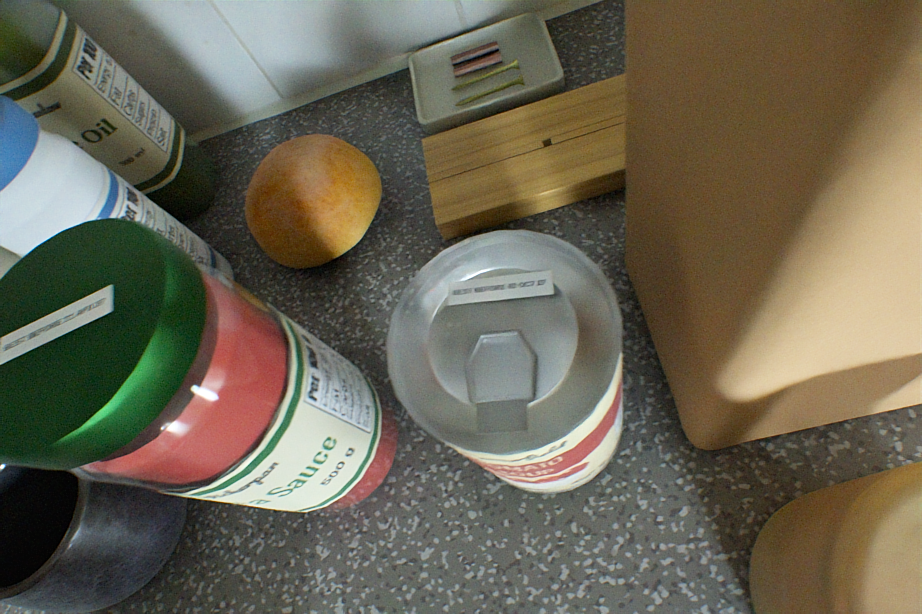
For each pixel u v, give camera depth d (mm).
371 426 238
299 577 261
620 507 238
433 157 331
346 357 307
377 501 267
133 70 371
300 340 197
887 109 60
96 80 303
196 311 144
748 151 100
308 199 301
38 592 225
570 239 303
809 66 72
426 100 376
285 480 196
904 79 57
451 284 183
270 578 264
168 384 136
